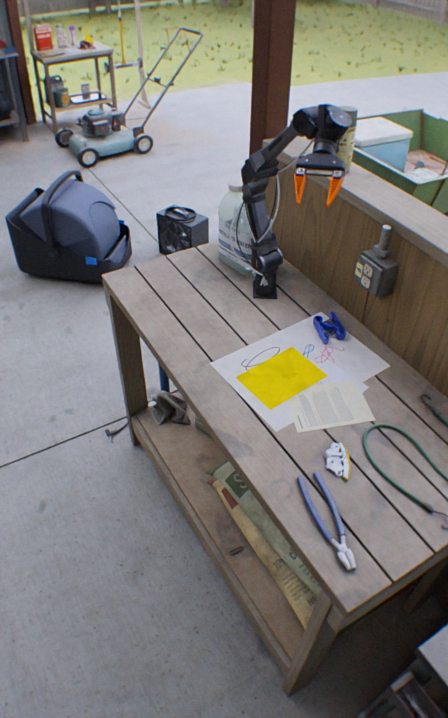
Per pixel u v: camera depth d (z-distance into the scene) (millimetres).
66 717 1539
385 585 1031
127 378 2079
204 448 2084
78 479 2222
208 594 1866
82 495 2165
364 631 1760
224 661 1689
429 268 1363
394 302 1532
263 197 1579
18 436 2383
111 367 2723
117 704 1577
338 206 1600
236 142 5020
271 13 1533
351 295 1699
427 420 1356
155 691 1611
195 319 1647
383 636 1744
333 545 1090
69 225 2980
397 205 1466
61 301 3128
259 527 1630
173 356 1524
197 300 1718
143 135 4660
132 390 2134
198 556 1977
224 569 1735
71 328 2946
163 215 3291
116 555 1972
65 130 4810
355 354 1538
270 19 1546
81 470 2256
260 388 1435
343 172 1184
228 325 1641
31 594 1842
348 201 1545
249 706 1581
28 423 2441
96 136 4688
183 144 4969
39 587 1864
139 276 1815
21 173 4510
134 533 2044
